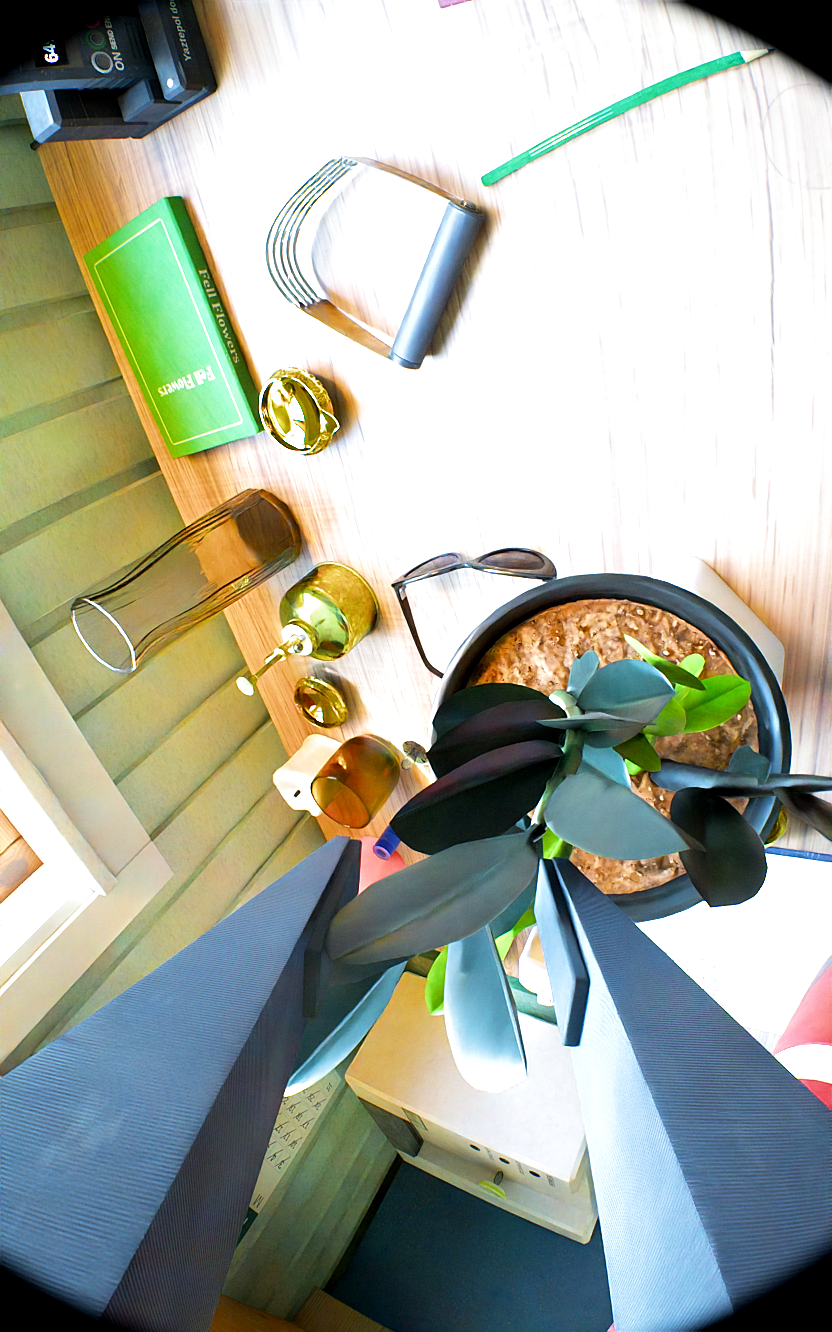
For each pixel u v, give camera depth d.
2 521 0.520
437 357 0.427
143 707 0.661
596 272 0.350
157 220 0.443
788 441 0.352
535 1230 1.030
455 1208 1.095
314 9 0.323
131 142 0.431
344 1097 1.041
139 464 0.639
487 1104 0.817
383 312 0.426
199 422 0.542
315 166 0.386
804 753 0.461
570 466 0.427
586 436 0.410
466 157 0.344
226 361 0.491
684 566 0.411
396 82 0.334
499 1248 1.018
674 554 0.426
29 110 0.342
